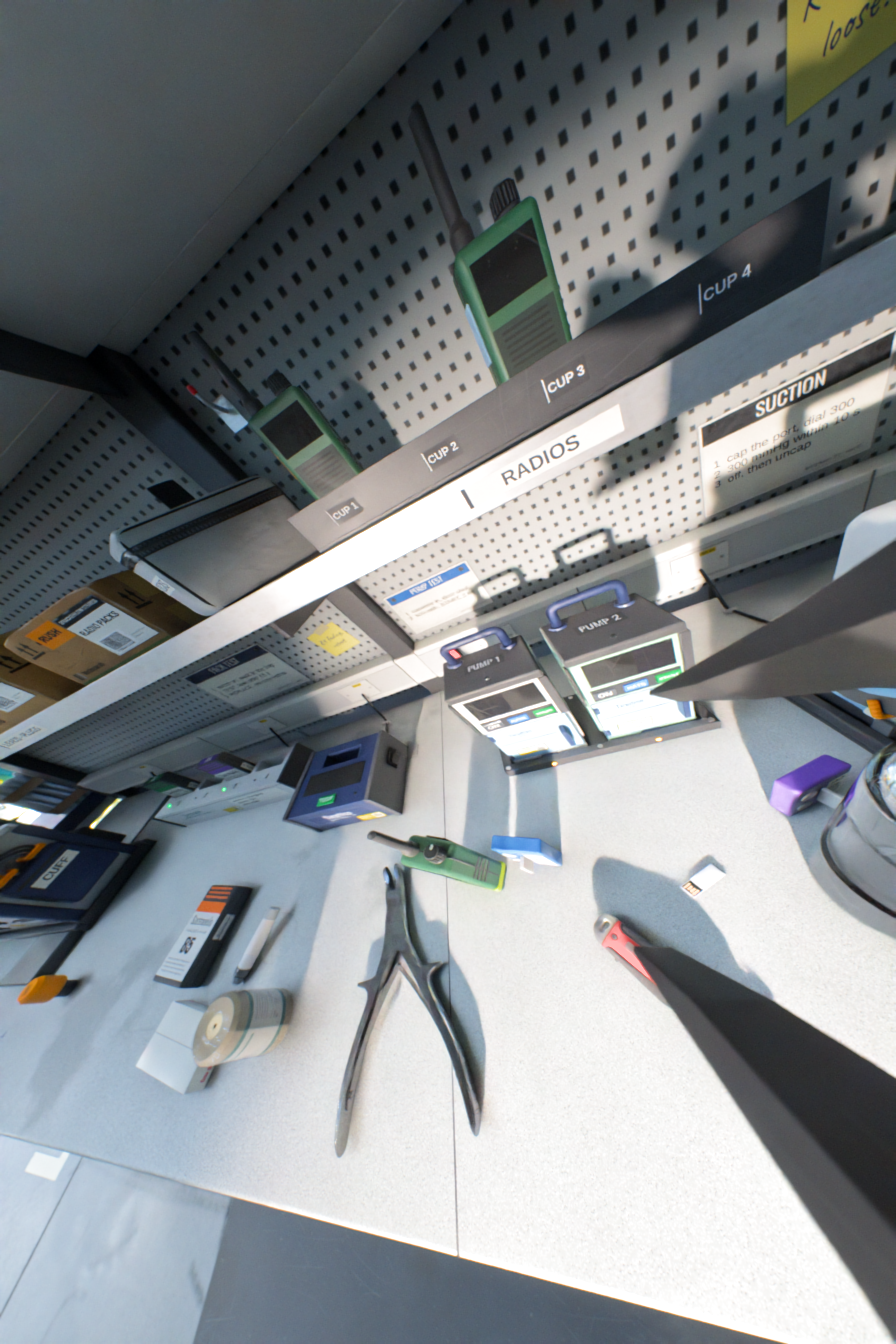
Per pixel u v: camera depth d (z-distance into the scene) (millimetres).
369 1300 632
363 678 689
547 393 233
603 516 497
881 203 297
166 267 291
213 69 198
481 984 300
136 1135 330
